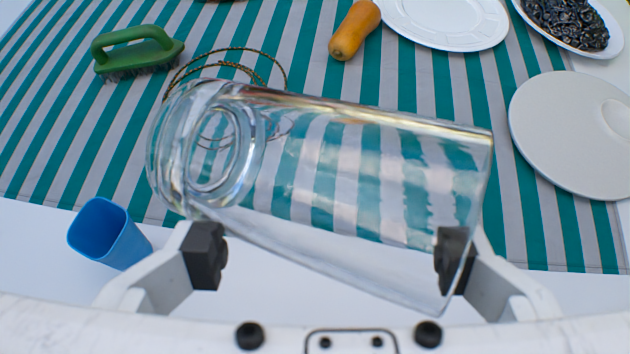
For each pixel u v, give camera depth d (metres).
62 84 0.595
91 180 0.494
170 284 0.106
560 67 0.606
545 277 0.420
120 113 0.555
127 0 0.718
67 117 0.555
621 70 0.613
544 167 0.476
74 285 0.419
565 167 0.476
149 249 0.423
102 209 0.387
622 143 0.499
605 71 0.609
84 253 0.346
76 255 0.439
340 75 0.587
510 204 0.470
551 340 0.067
